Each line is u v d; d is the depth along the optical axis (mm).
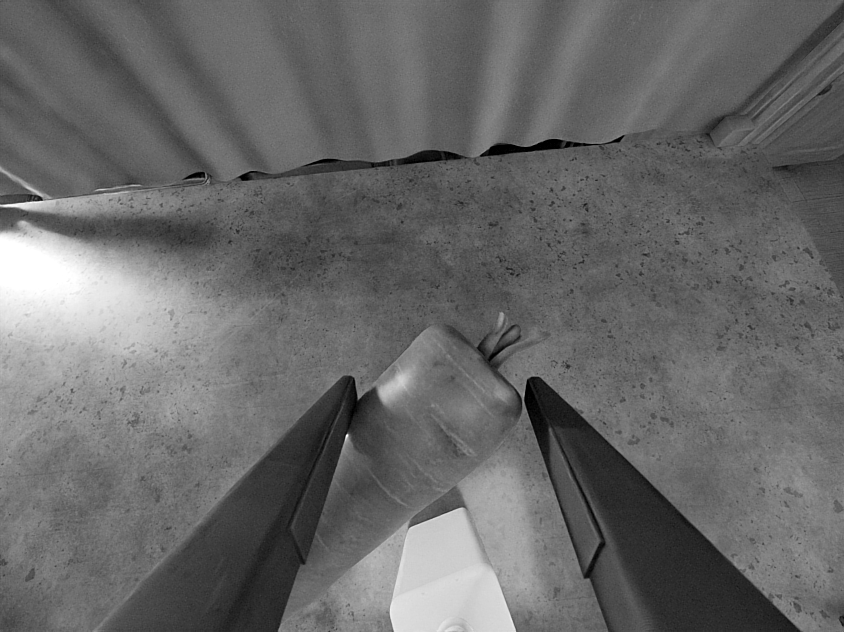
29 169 554
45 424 480
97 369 504
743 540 396
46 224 598
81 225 593
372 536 122
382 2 382
